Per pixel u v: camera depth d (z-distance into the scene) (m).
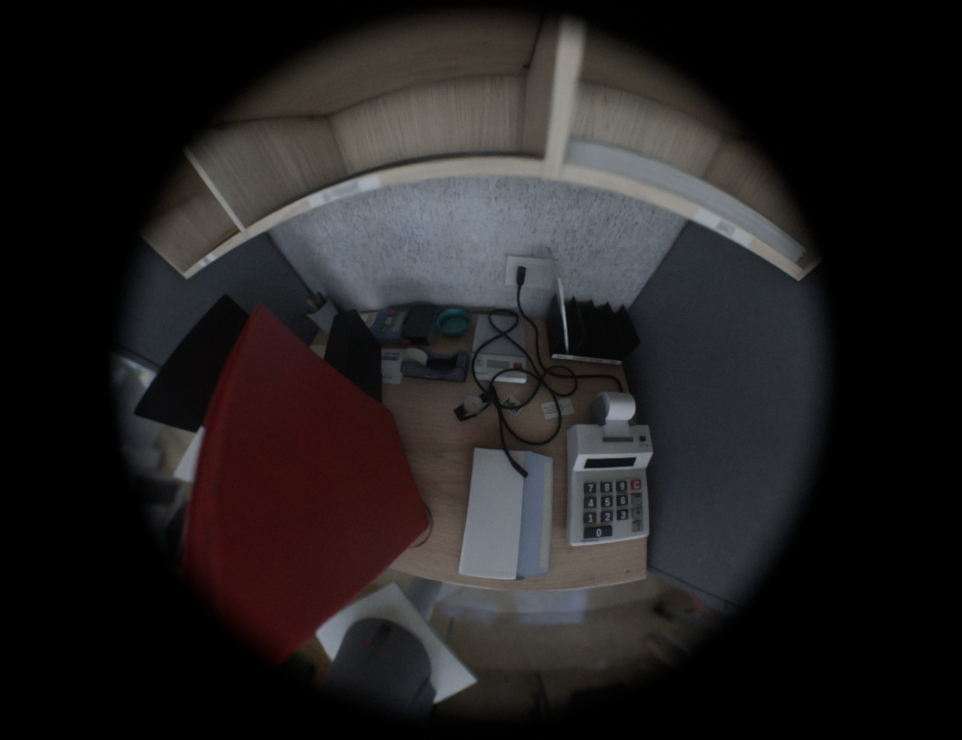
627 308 0.424
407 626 0.233
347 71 0.059
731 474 0.129
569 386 0.399
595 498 0.252
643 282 0.346
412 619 0.244
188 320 0.173
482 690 0.345
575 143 0.072
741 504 0.103
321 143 0.146
